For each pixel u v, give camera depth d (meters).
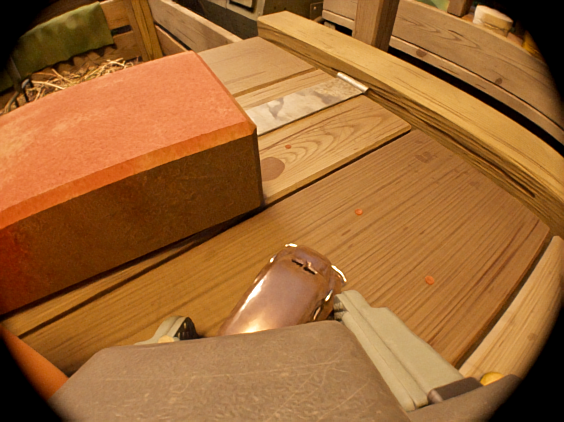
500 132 0.197
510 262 0.153
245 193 0.159
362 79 0.272
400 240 0.165
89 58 0.988
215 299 0.145
